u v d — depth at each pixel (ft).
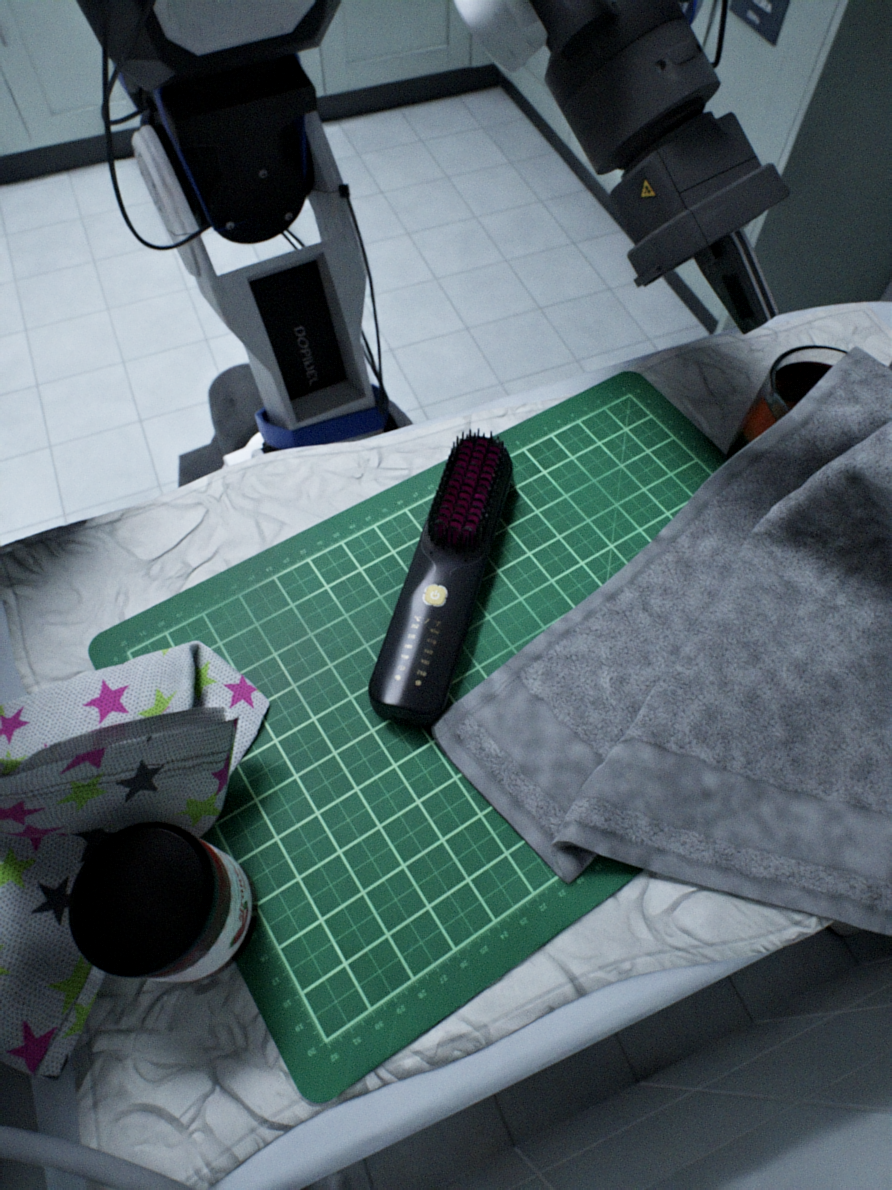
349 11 7.030
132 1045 1.276
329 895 1.393
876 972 3.577
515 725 1.545
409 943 1.356
